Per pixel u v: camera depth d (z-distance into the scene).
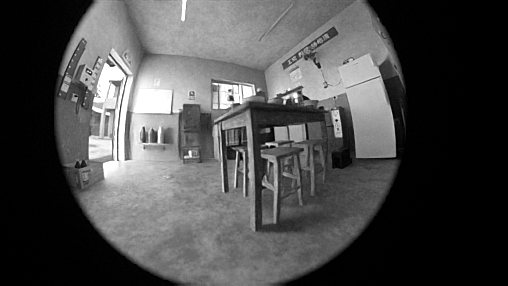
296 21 1.656
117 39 1.084
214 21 1.771
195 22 1.735
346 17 1.028
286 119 0.639
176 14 1.465
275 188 0.508
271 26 1.865
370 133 0.733
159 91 2.276
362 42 0.922
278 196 0.480
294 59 2.516
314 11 1.309
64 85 0.359
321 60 1.806
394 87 0.572
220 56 2.930
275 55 2.894
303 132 1.917
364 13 0.678
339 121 1.226
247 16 1.679
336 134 1.259
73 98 0.494
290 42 2.308
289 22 1.717
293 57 2.539
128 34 1.342
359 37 0.944
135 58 1.871
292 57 2.571
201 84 2.755
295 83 2.412
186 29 1.869
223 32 2.081
